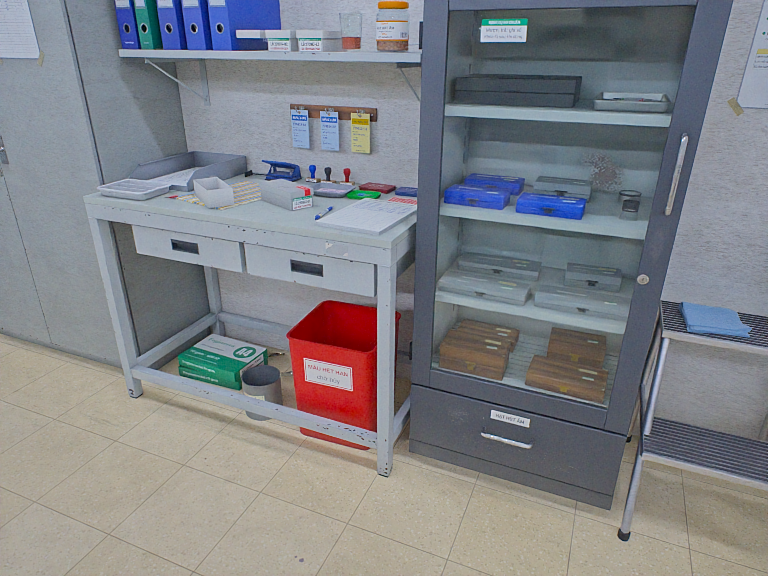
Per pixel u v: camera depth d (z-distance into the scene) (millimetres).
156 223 1706
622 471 1767
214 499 1650
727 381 1734
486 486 1703
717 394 1762
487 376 1662
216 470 1761
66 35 1689
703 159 1529
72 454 1828
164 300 2254
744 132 1468
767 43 1378
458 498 1657
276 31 1578
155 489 1686
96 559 1458
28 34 1748
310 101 1937
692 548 1499
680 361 1769
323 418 1785
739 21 1385
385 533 1538
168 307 2282
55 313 2275
